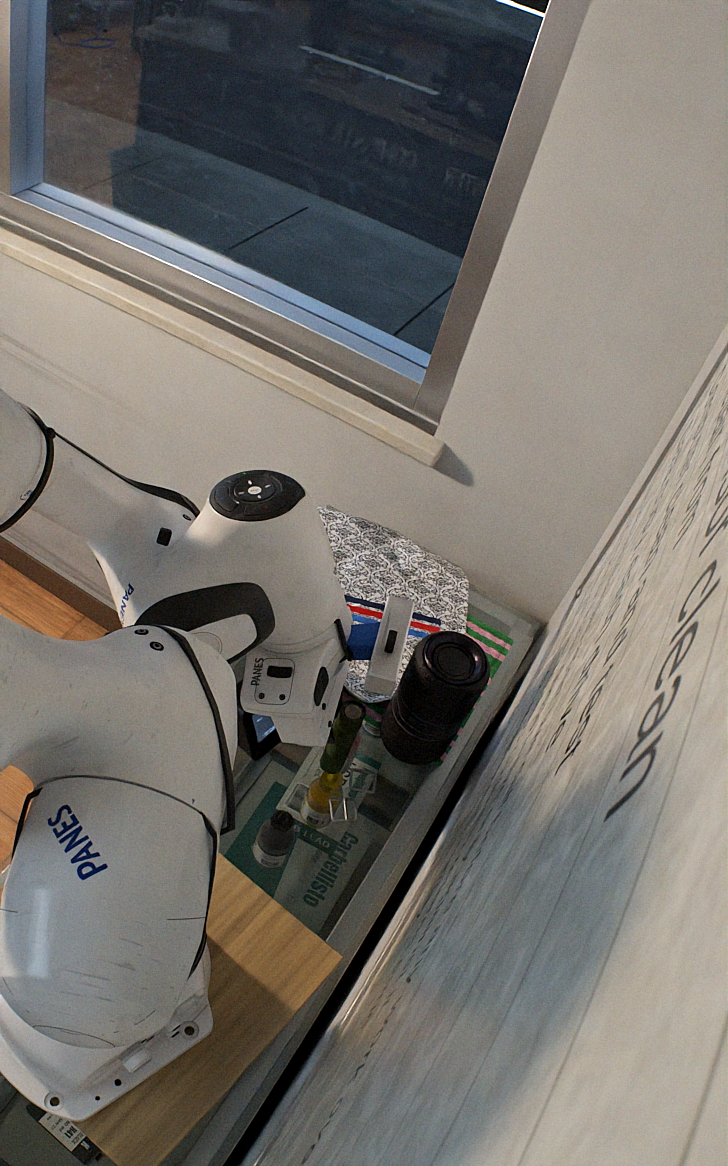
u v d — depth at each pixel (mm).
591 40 742
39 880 389
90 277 1271
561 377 1014
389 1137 219
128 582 646
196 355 1298
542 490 1136
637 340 932
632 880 165
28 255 1290
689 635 245
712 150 754
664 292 878
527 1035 166
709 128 741
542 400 1049
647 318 908
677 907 133
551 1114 126
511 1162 127
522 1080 150
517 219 912
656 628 307
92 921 377
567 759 339
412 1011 324
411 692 835
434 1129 183
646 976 127
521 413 1077
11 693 368
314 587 662
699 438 500
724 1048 89
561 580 1216
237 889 785
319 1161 293
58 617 1985
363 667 991
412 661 827
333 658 713
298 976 741
